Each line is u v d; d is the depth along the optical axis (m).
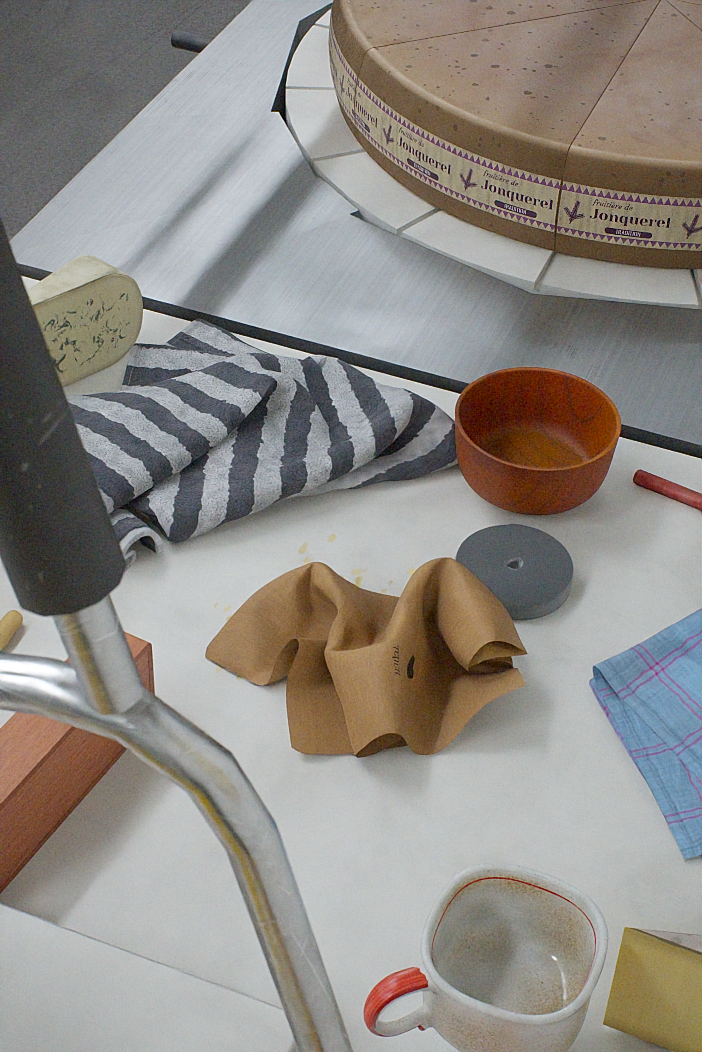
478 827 1.092
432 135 1.561
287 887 0.507
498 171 1.532
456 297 1.512
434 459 1.332
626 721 1.147
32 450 0.421
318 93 1.767
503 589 1.225
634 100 1.563
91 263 1.381
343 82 1.669
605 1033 0.988
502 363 1.445
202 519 1.261
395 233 1.593
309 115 1.734
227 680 1.176
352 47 1.643
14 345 0.408
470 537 1.264
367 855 1.073
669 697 1.153
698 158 1.492
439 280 1.531
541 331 1.480
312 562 1.206
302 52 1.829
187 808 1.096
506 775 1.123
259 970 1.011
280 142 1.694
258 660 1.179
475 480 1.280
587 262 1.558
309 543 1.278
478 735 1.147
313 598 1.208
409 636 1.137
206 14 3.759
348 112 1.677
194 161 1.663
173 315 1.499
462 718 1.136
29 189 3.226
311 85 1.778
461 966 0.966
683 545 1.289
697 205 1.499
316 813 1.096
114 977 0.963
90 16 3.735
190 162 1.662
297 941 0.518
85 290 1.362
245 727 1.146
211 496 1.270
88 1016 0.945
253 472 1.289
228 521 1.275
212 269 1.532
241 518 1.295
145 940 1.024
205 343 1.444
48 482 0.427
